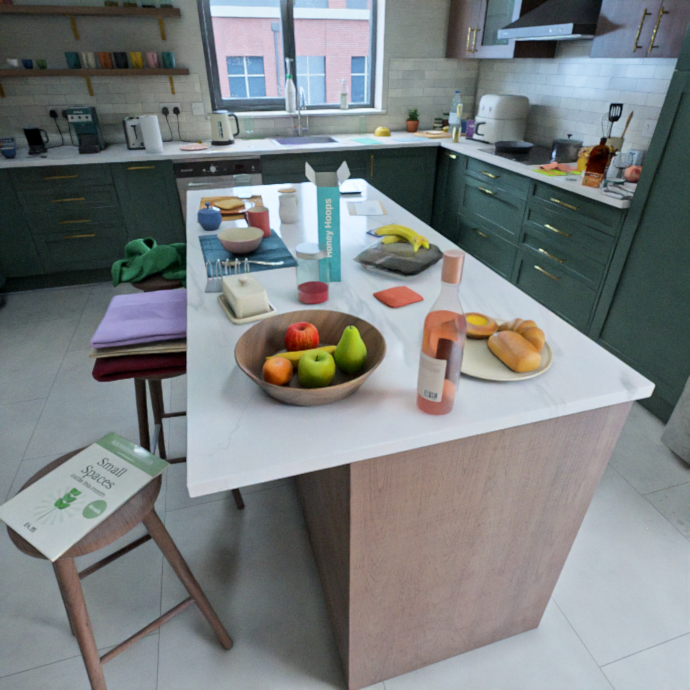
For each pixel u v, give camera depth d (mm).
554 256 2630
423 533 954
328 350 948
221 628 1295
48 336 2845
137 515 969
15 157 3010
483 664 1307
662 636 1370
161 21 3207
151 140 3076
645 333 2130
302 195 2178
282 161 3371
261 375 929
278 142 3713
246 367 878
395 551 959
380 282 1337
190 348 1034
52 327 2940
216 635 1299
